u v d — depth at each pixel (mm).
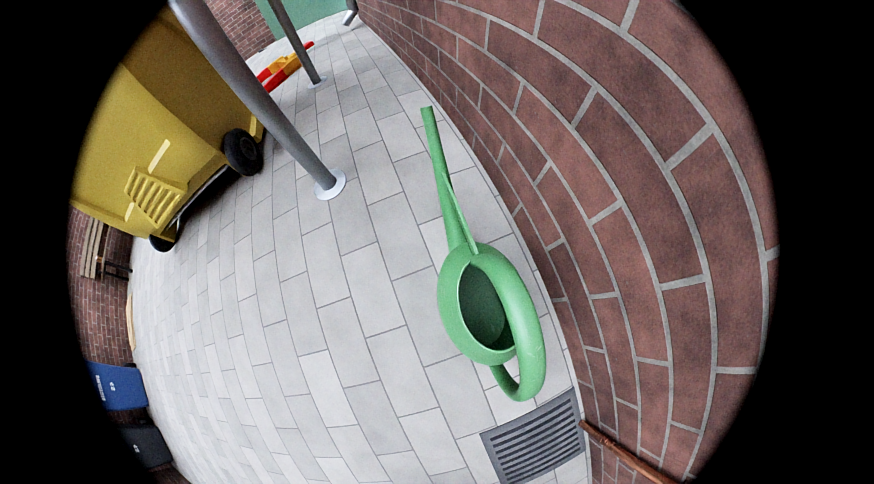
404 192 534
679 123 62
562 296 373
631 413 170
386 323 454
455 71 399
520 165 361
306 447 371
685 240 95
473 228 491
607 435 227
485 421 371
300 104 721
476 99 389
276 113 287
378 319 457
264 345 461
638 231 159
